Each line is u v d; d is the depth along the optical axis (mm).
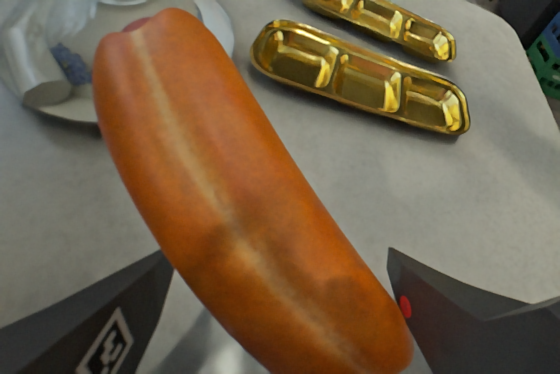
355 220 188
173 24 69
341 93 260
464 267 207
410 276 87
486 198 270
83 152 103
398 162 245
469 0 2745
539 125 414
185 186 58
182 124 62
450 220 232
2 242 61
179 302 96
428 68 363
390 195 218
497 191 284
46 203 79
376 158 235
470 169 286
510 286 214
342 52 272
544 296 221
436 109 320
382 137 254
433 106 321
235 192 64
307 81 245
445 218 231
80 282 73
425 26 397
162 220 53
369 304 76
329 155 211
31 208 74
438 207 235
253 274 60
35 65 85
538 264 244
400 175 237
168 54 65
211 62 74
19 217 69
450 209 240
